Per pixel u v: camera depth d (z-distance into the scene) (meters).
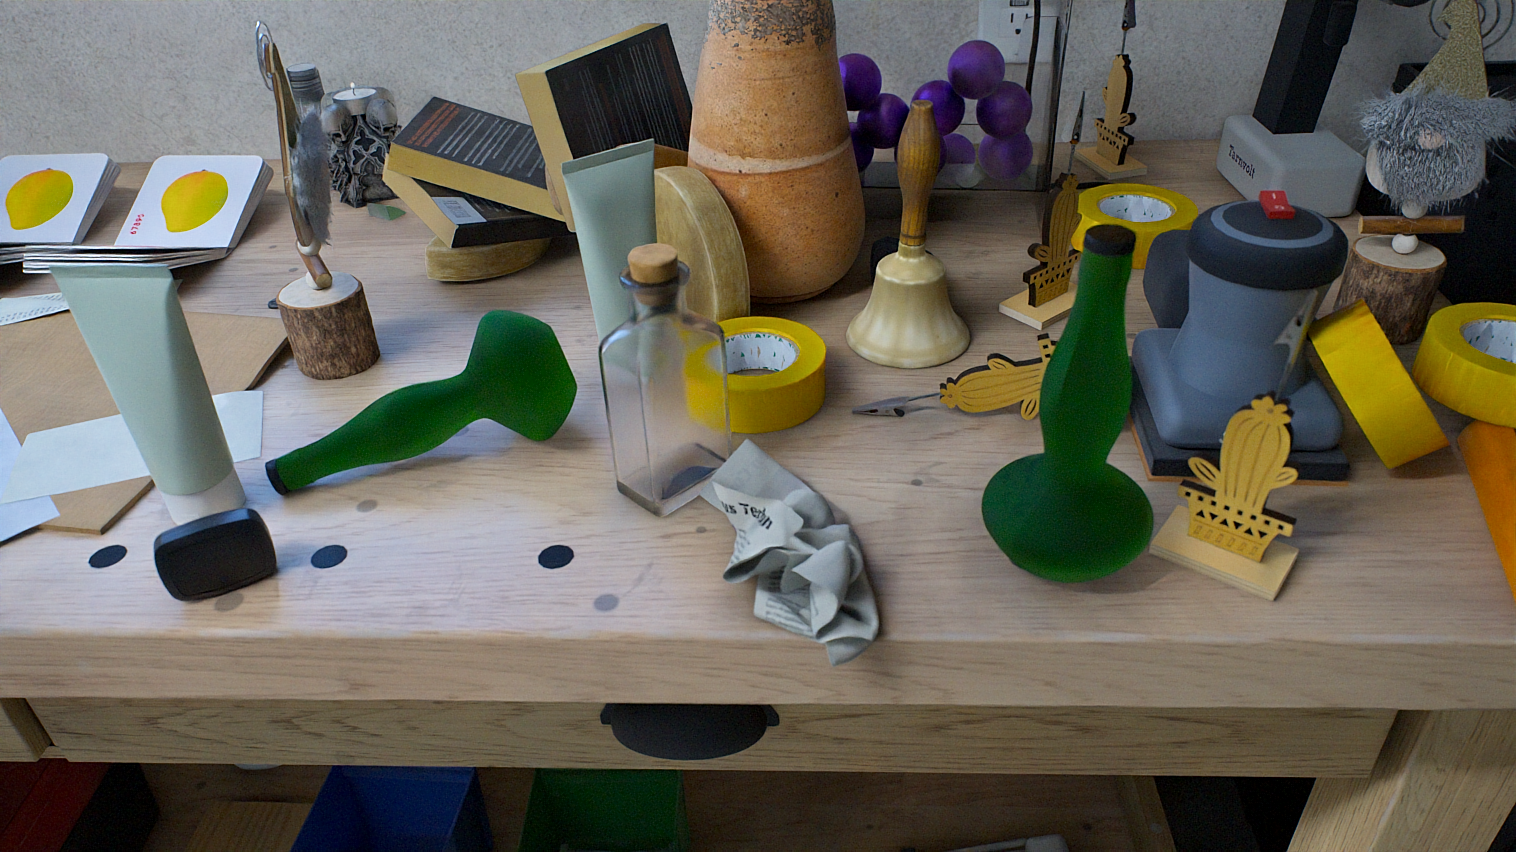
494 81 1.010
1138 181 0.927
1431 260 0.672
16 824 0.994
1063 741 0.621
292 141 0.635
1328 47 0.820
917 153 0.640
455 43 0.991
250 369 0.708
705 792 1.205
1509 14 0.937
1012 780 1.202
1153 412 0.598
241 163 0.923
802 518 0.540
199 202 0.903
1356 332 0.552
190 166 0.926
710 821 1.174
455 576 0.546
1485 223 0.821
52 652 0.532
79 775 1.065
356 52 1.000
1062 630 0.499
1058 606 0.512
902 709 0.611
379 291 0.811
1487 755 0.595
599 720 0.628
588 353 0.724
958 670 0.511
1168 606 0.509
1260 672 0.503
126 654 0.531
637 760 0.648
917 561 0.542
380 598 0.535
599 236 0.629
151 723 0.648
